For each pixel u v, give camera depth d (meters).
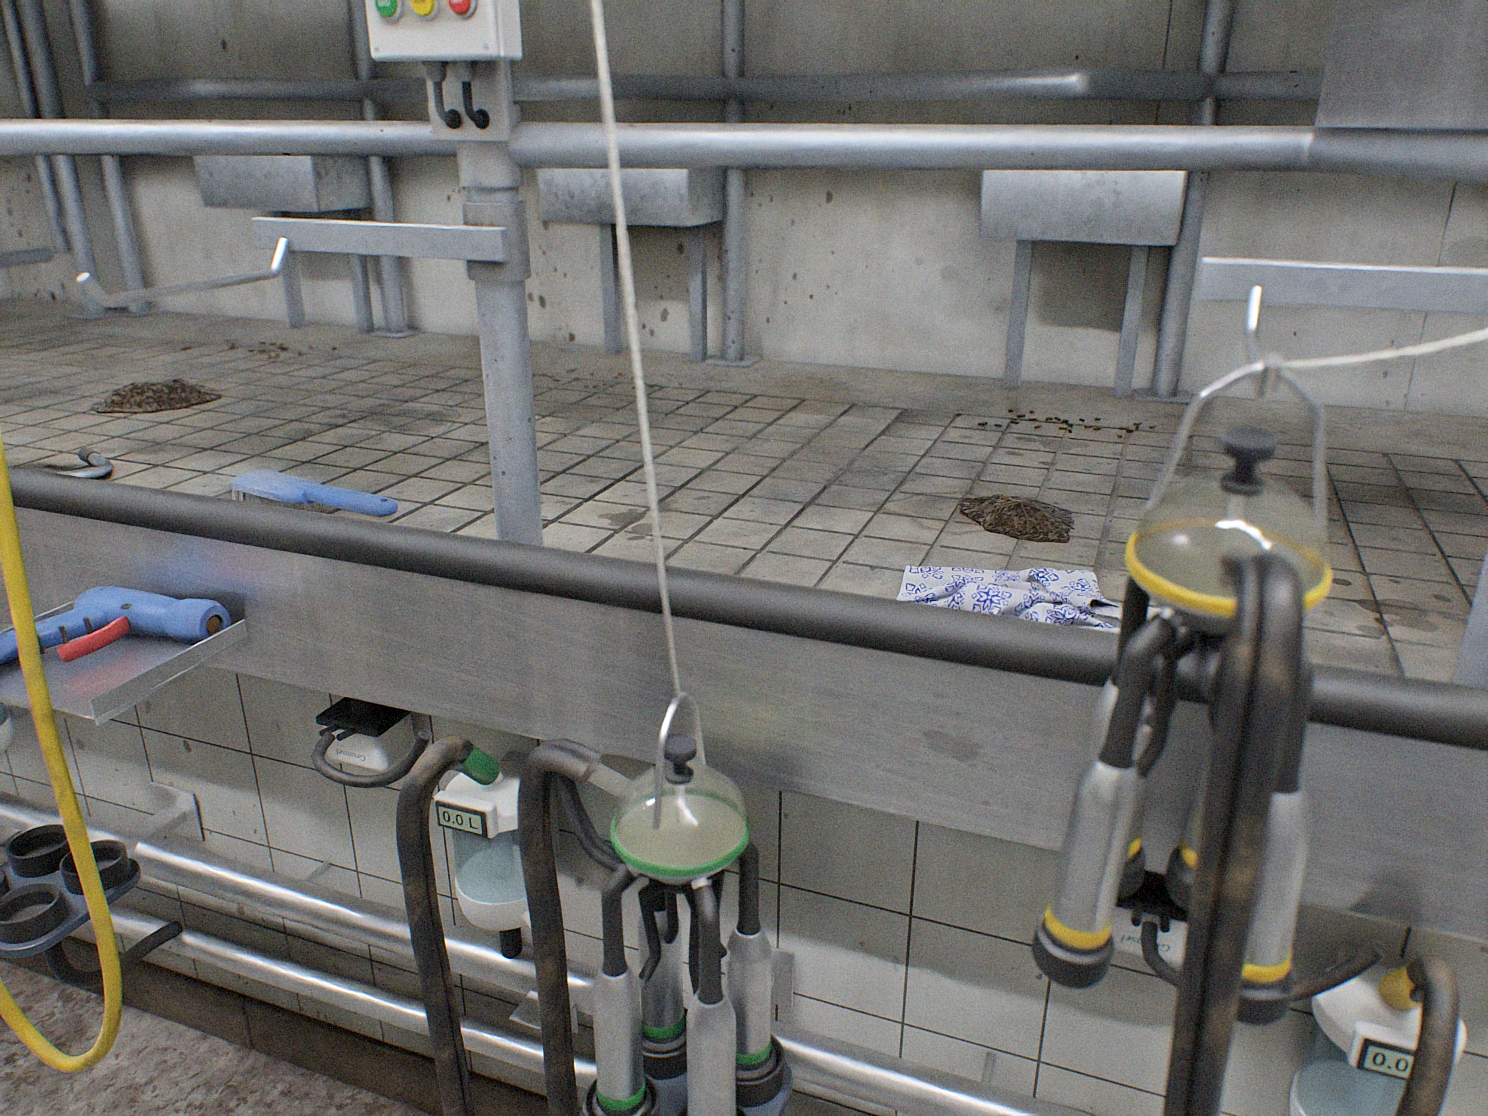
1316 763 0.859
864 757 1.006
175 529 1.214
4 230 3.136
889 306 2.313
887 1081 1.155
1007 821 0.976
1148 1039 1.132
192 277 2.952
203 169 2.498
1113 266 2.131
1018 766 0.953
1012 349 2.164
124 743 1.571
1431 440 1.847
